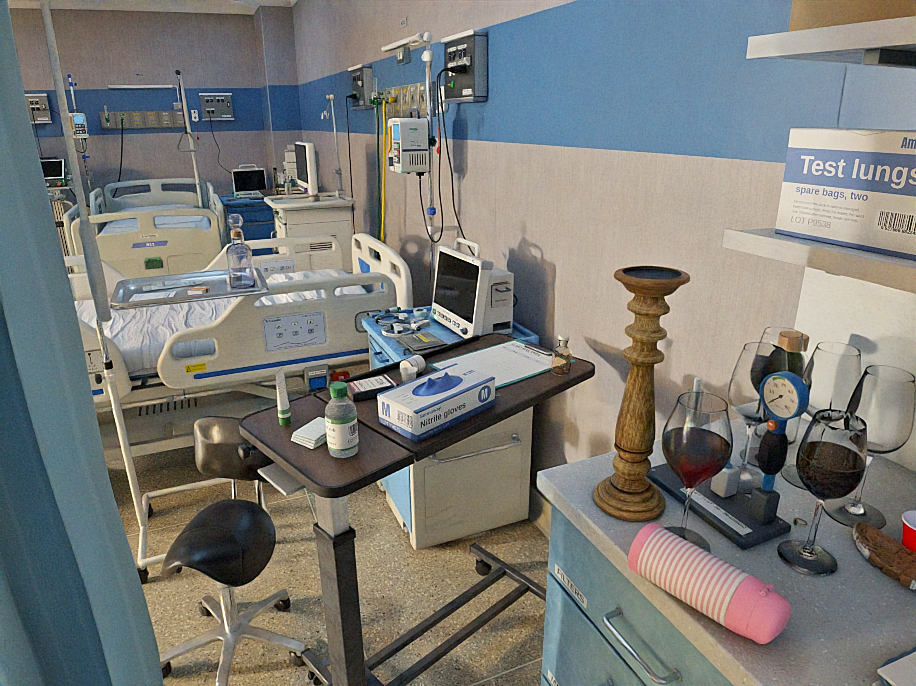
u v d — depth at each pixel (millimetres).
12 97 691
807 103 1138
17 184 708
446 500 2162
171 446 2555
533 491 2416
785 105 1182
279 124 5778
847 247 904
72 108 5503
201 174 6117
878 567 820
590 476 1049
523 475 2273
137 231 3974
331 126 4719
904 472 1042
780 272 1250
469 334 2067
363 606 1959
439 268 2253
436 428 1275
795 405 818
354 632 1436
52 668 992
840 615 741
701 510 930
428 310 2435
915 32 711
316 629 1869
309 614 1927
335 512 1313
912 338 1018
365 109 3815
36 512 947
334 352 2506
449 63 2446
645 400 896
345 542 1341
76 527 868
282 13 5491
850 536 884
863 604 757
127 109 5683
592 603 995
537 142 2038
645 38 1506
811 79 1123
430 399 1275
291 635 1846
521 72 2066
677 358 1570
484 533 2307
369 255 3078
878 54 805
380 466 1160
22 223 722
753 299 1323
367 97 3617
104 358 1975
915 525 863
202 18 5696
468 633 1734
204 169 6113
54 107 5444
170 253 4097
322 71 4747
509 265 2347
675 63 1428
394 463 1171
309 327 2432
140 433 2674
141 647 981
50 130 5486
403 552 2208
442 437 1264
